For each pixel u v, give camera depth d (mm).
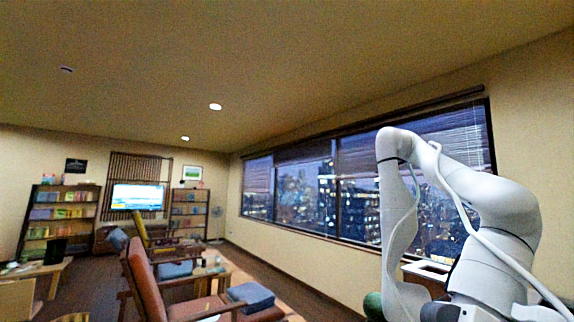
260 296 1792
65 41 1653
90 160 4498
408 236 531
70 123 3775
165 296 2696
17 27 1541
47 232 3988
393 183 570
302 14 1317
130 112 3121
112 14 1373
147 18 1389
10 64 2012
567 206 1317
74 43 1669
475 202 361
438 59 1711
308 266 3073
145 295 1225
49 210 3979
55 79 2243
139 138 4740
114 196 4581
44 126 4030
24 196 3965
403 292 505
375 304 1826
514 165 1502
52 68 2038
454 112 1774
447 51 1616
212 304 1785
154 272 2255
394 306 495
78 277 3242
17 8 1378
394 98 2279
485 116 1638
